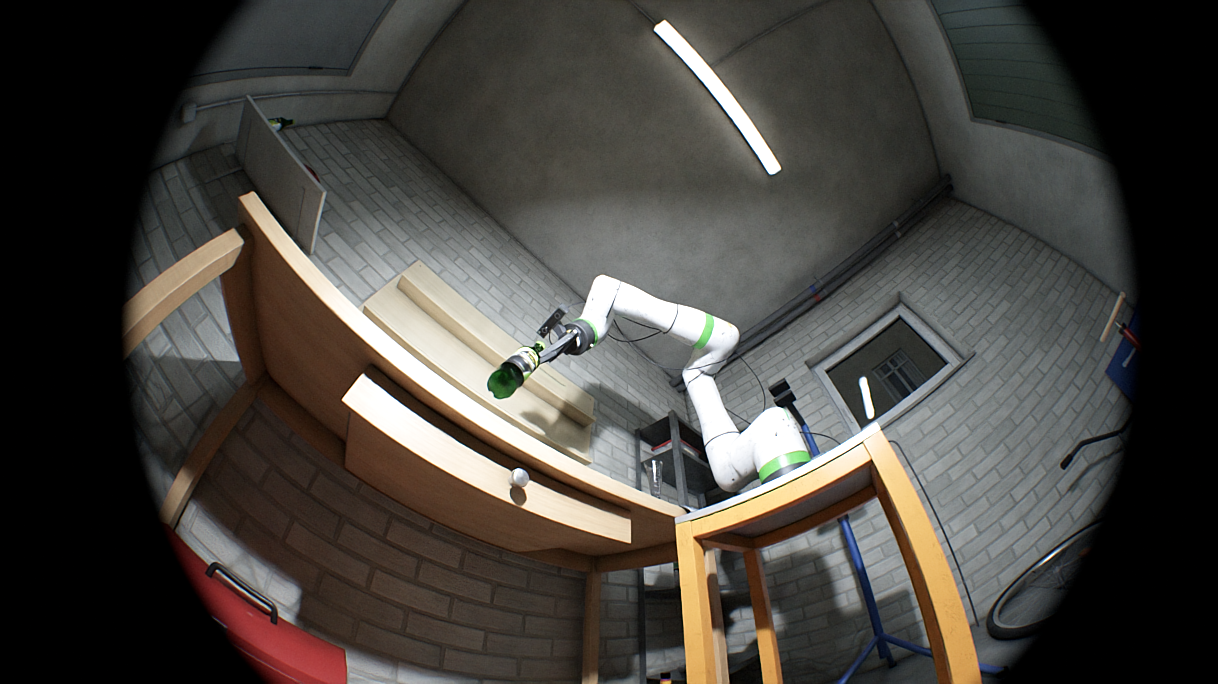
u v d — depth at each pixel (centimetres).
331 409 42.1
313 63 45.3
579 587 82.8
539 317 170.0
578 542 57.2
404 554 49.3
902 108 124.6
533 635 57.5
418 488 44.5
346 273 78.0
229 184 30.9
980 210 119.5
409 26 79.4
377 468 41.8
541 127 154.1
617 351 223.1
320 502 38.6
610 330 233.9
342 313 29.0
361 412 28.1
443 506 49.3
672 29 113.0
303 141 68.5
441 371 88.9
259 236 19.2
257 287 23.9
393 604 36.9
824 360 201.1
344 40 50.9
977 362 93.3
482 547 69.2
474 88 133.3
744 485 71.1
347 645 18.7
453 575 55.9
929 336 136.5
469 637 44.3
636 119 153.6
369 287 85.8
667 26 111.9
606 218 191.4
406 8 65.5
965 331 107.6
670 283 220.4
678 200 184.4
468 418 39.3
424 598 44.4
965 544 51.7
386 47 79.8
